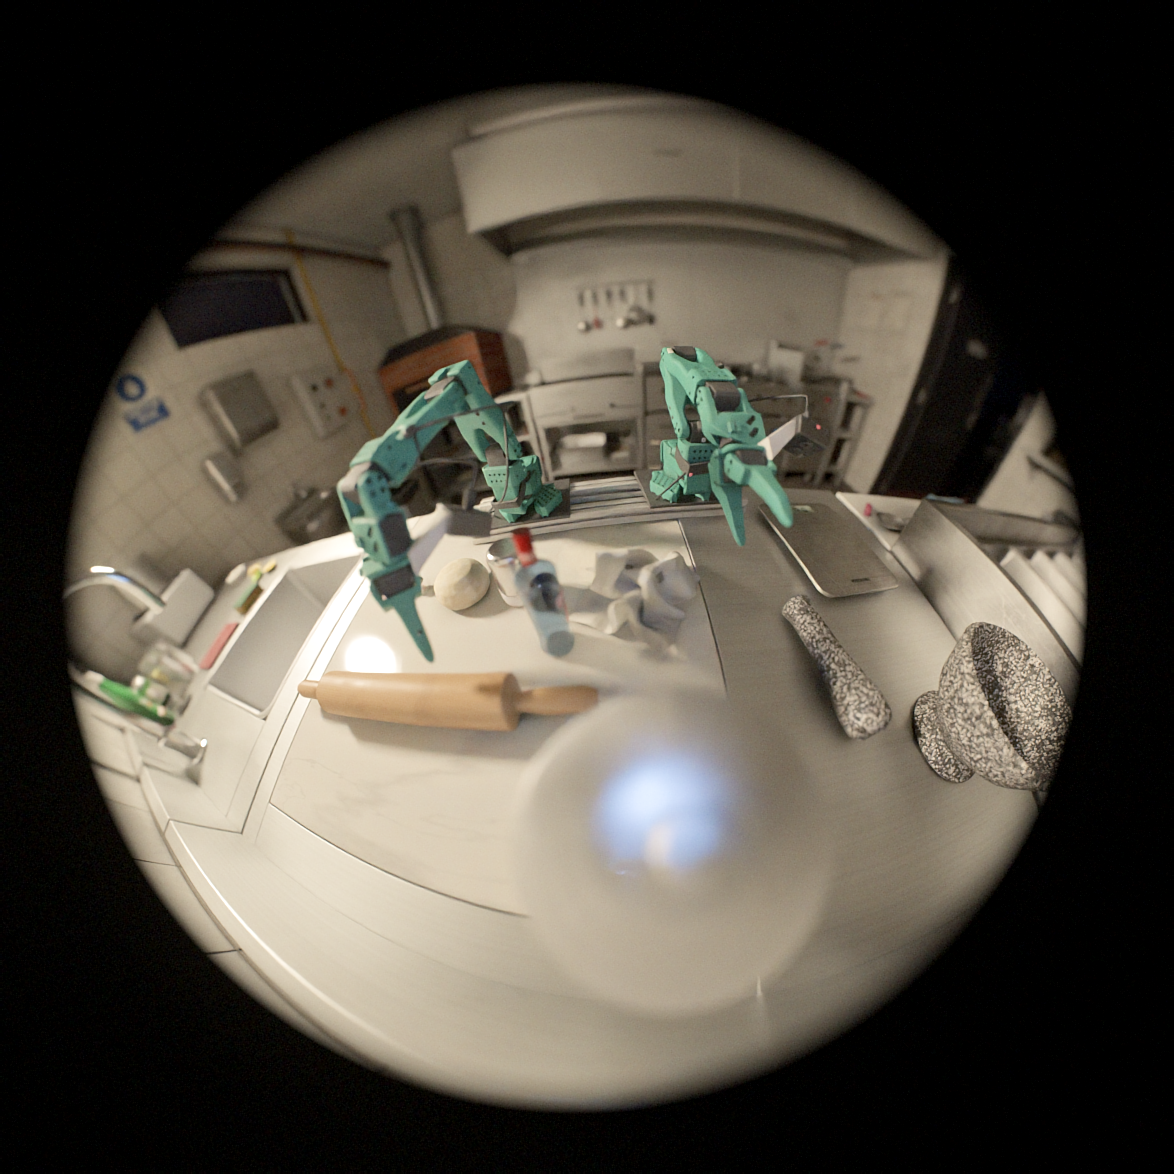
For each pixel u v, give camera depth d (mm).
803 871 55
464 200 674
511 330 1883
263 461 926
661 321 1746
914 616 242
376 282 1310
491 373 1748
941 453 1164
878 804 139
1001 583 137
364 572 203
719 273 1349
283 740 261
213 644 431
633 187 633
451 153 454
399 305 1603
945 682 133
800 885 52
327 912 124
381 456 178
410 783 226
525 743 248
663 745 95
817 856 57
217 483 685
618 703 113
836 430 1629
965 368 663
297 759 243
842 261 920
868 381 1324
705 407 236
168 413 412
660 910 57
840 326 1357
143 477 380
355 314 1244
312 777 228
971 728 94
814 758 186
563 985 105
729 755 88
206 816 147
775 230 965
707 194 599
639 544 413
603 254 1365
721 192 576
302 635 651
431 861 176
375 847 181
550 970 114
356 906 140
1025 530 186
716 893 57
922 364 821
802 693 228
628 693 268
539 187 652
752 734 92
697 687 259
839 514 404
